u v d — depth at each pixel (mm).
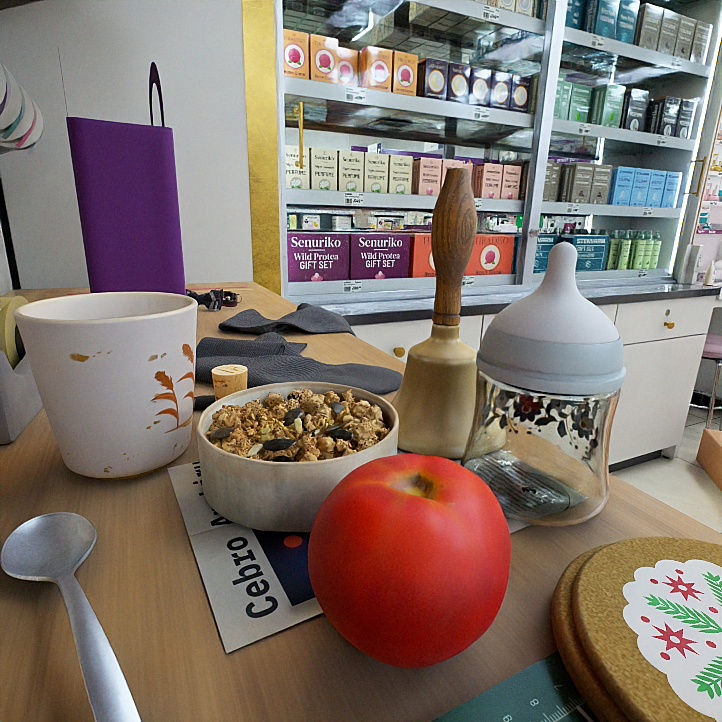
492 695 131
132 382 217
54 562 180
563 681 136
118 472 231
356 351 481
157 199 512
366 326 1217
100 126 470
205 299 662
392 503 129
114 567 180
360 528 124
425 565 118
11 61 797
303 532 202
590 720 125
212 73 931
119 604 163
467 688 137
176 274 541
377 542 121
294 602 165
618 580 152
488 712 127
